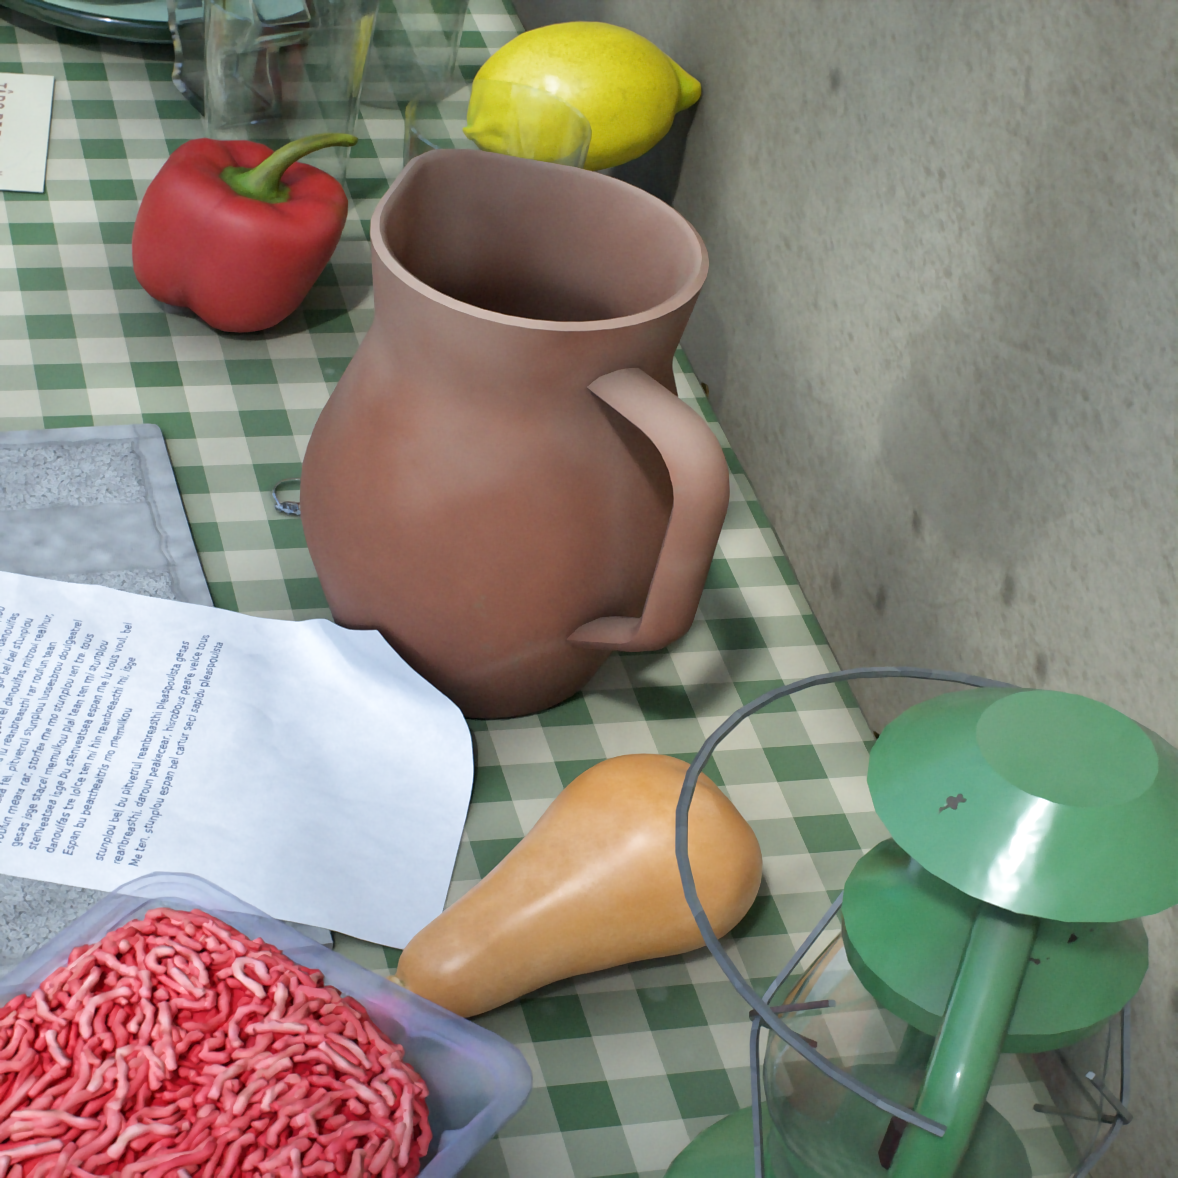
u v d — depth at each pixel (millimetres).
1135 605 844
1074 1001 612
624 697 938
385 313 823
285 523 989
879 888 628
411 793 885
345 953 826
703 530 804
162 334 1073
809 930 861
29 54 1235
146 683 903
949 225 961
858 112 1036
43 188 1146
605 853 801
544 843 809
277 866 843
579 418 825
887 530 1034
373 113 1236
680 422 796
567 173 865
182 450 1015
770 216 1136
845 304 1061
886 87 1009
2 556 945
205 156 1057
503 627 861
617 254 873
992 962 588
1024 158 900
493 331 795
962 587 969
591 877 799
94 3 1266
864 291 1041
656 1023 821
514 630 862
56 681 896
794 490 1128
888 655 1040
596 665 915
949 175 959
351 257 1137
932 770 593
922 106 978
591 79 1163
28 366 1043
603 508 846
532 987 805
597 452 835
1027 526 915
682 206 1247
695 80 1205
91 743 876
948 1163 584
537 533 840
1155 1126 852
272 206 1051
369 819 872
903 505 1017
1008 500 928
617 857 800
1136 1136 865
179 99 1221
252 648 927
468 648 871
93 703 891
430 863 860
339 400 864
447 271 877
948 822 584
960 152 949
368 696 916
